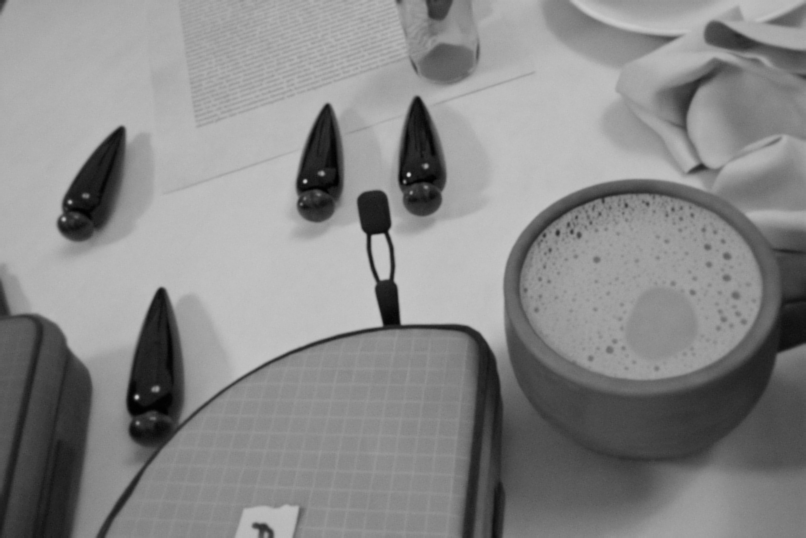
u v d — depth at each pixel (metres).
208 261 0.428
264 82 0.508
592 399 0.265
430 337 0.312
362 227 0.331
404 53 0.499
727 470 0.313
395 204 0.427
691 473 0.315
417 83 0.480
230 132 0.486
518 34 0.490
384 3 0.534
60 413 0.352
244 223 0.440
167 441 0.308
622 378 0.260
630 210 0.302
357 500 0.278
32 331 0.353
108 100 0.529
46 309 0.430
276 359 0.321
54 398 0.345
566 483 0.322
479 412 0.291
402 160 0.414
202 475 0.295
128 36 0.569
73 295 0.432
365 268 0.405
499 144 0.439
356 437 0.292
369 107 0.476
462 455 0.282
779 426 0.319
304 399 0.306
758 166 0.349
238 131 0.485
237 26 0.550
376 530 0.270
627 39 0.470
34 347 0.348
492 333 0.369
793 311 0.309
